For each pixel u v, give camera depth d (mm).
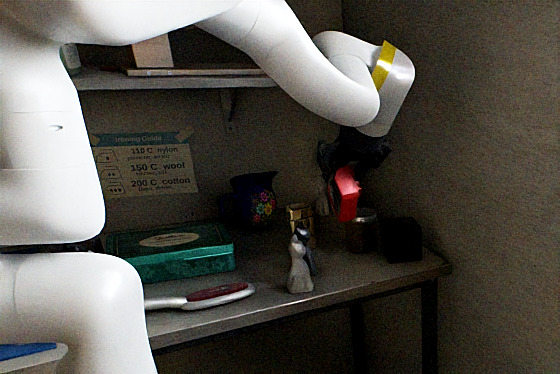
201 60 1257
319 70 701
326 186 1570
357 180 1063
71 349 574
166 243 1096
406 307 1550
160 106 1246
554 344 1055
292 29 672
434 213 1290
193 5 519
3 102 471
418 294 1468
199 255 1091
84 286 550
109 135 1207
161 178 1304
